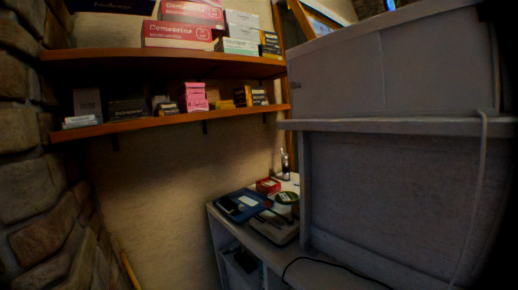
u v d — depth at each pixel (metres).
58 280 0.244
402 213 0.267
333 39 0.328
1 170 0.187
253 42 0.625
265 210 0.698
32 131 0.247
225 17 0.578
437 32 0.186
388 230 0.290
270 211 0.609
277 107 0.698
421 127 0.194
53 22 0.351
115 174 0.619
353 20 1.833
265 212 0.651
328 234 0.407
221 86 0.863
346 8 1.719
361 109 0.314
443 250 0.204
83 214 0.431
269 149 1.075
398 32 0.234
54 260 0.239
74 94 0.437
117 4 0.414
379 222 0.305
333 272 0.367
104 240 0.541
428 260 0.224
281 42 1.030
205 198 0.846
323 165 0.407
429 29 0.195
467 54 0.161
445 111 0.195
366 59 0.286
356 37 0.292
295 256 0.444
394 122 0.224
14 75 0.207
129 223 0.650
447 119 0.168
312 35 0.846
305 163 0.421
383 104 0.277
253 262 0.709
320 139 0.393
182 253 0.786
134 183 0.660
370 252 0.316
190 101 0.508
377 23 0.251
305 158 0.420
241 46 0.598
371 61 0.280
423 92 0.223
